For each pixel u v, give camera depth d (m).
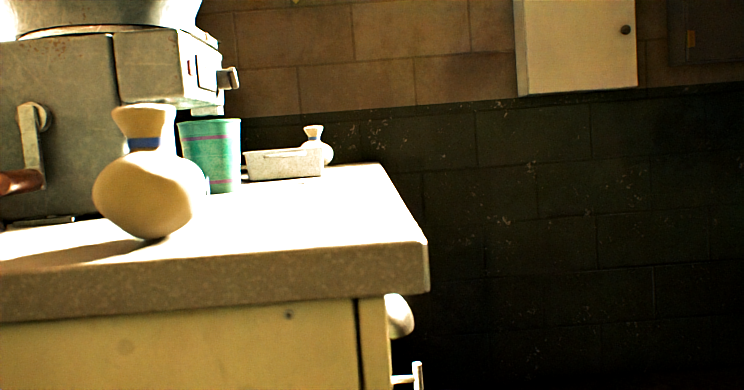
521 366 2.340
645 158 2.270
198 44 0.732
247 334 0.394
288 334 0.394
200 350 0.395
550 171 2.272
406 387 2.343
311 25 2.215
